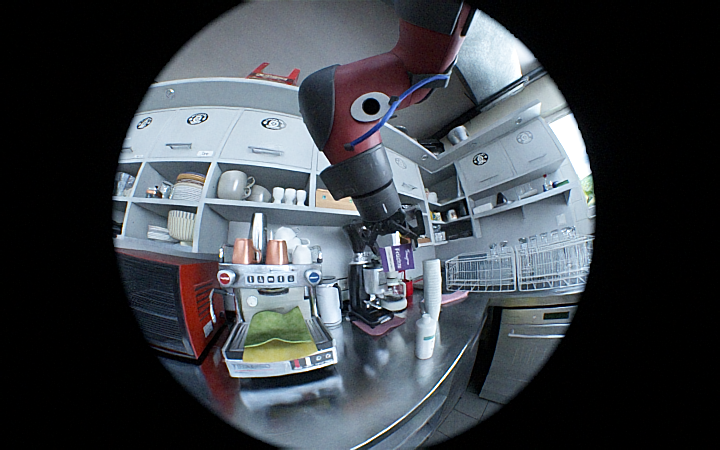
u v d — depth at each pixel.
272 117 0.513
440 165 1.100
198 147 0.306
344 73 0.096
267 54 0.433
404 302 0.633
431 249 1.394
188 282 0.196
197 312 0.196
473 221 0.854
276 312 0.343
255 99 0.420
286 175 0.547
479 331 0.310
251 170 0.463
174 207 0.253
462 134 0.837
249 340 0.196
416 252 1.236
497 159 0.647
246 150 0.425
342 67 0.096
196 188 0.324
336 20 0.303
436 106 0.963
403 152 0.952
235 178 0.404
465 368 0.275
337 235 0.870
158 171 0.221
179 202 0.249
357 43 0.476
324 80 0.097
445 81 0.090
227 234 0.534
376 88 0.107
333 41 0.452
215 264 0.387
